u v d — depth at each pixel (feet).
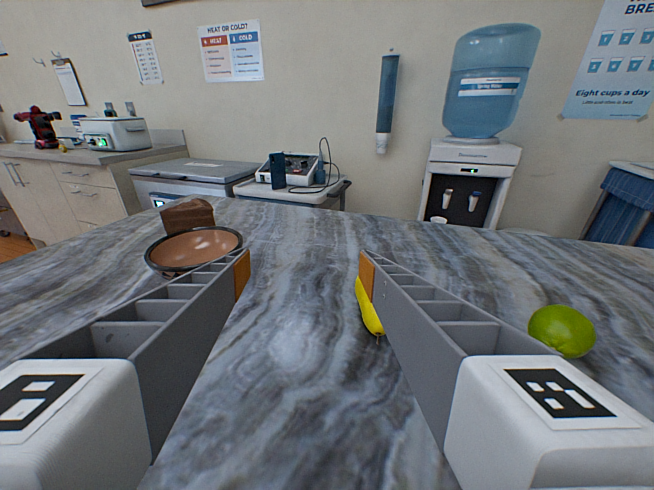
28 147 6.023
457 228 2.028
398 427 0.768
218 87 5.373
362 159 4.970
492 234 1.928
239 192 4.005
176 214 1.841
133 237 1.922
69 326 1.134
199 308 0.304
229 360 0.976
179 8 4.951
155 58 5.590
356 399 0.842
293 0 4.243
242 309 1.224
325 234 1.947
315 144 5.169
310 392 0.864
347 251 1.714
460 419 0.203
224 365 0.957
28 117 5.261
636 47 3.184
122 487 0.178
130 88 6.178
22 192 6.420
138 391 0.194
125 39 5.653
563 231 4.311
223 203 2.601
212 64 5.198
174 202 2.639
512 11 3.427
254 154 5.763
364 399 0.842
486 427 0.174
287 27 4.445
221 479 0.662
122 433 0.177
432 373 0.248
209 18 4.836
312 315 1.186
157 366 0.218
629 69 3.281
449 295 0.329
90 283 1.415
